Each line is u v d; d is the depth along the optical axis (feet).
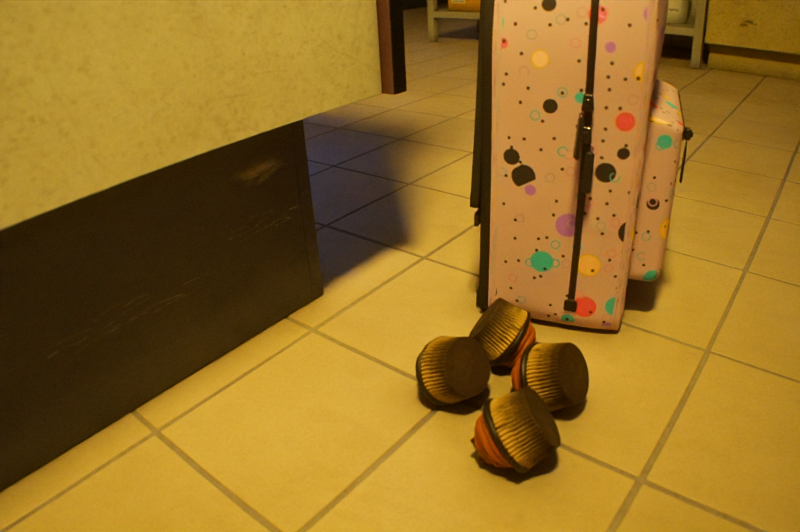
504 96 1.782
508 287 2.090
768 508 1.345
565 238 1.922
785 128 4.227
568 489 1.477
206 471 1.604
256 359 2.052
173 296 1.846
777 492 1.383
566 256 1.952
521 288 2.068
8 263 1.404
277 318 2.241
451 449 1.635
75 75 1.233
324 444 1.678
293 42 1.691
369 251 2.724
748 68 6.159
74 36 1.204
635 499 1.426
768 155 3.670
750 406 1.672
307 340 2.136
